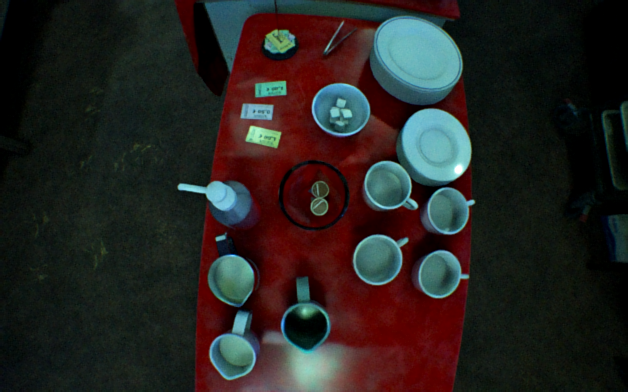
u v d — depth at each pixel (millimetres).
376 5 671
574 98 1511
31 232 1318
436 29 601
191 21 718
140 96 1458
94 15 1566
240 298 523
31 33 1534
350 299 575
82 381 1194
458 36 1558
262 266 584
